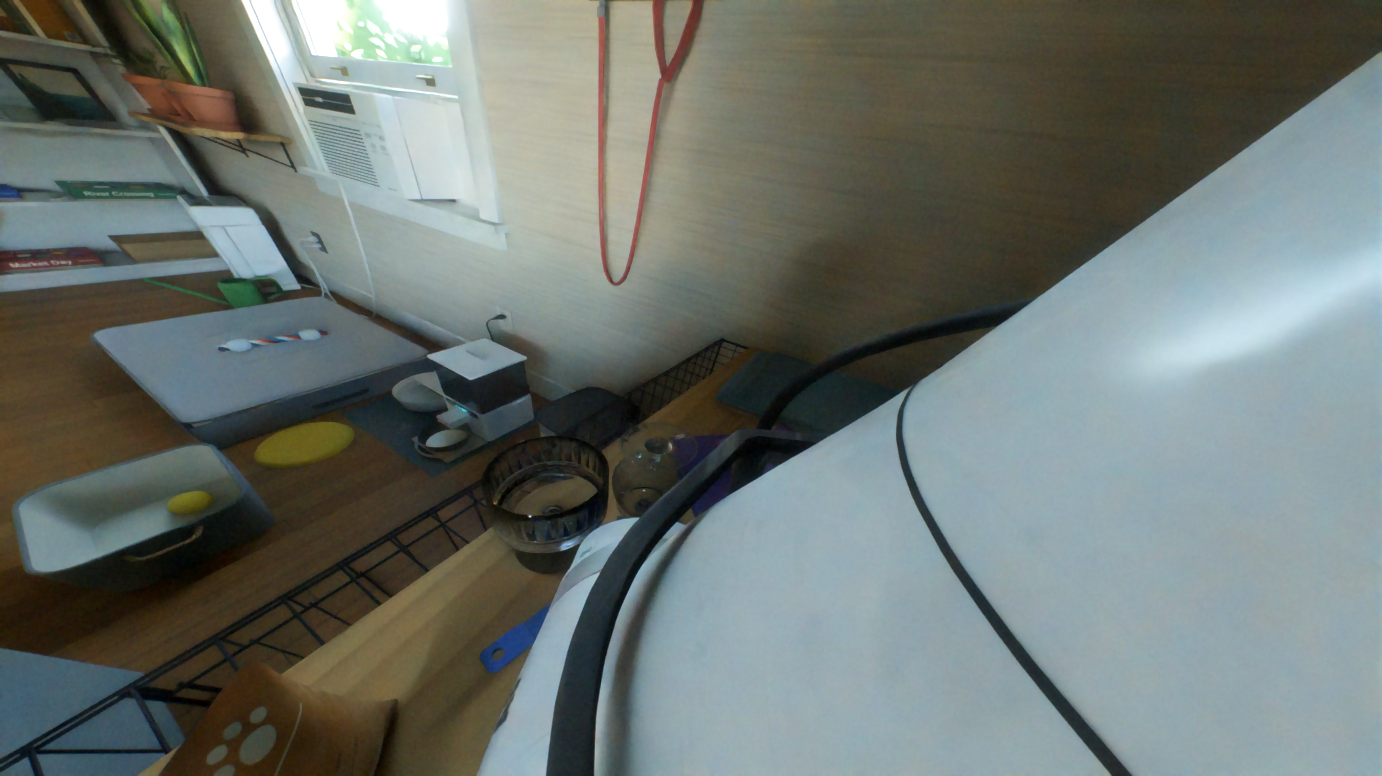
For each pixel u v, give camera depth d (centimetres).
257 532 85.5
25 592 71.7
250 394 107.8
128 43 158.3
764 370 64.4
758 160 63.3
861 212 60.1
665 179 73.4
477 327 143.9
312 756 14.7
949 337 63.8
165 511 87.9
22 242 167.2
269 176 161.6
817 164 59.4
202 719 12.0
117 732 46.1
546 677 9.3
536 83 75.7
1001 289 56.6
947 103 48.6
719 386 64.1
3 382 115.4
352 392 125.2
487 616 29.7
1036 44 42.5
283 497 95.4
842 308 70.1
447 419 111.5
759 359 68.9
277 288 175.9
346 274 179.1
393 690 25.2
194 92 117.2
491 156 91.5
